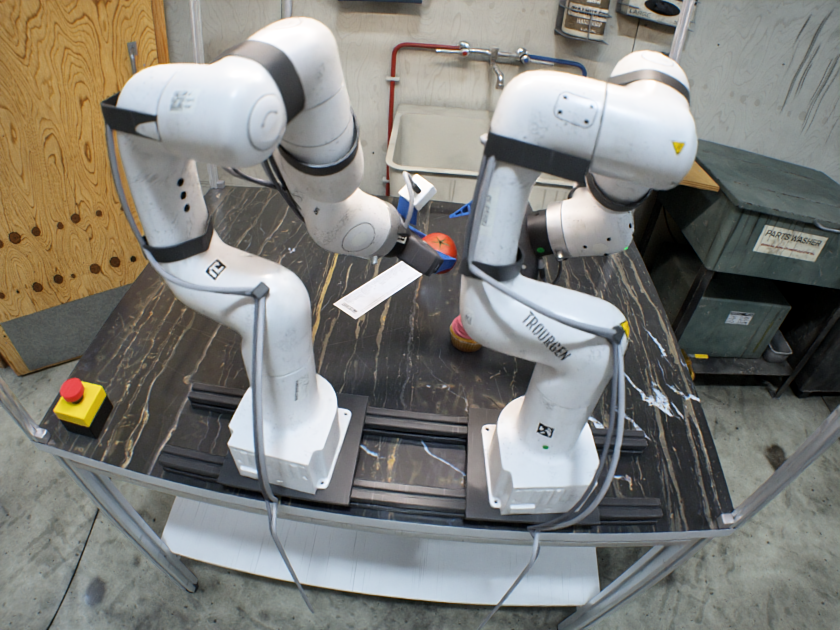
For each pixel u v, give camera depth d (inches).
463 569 42.65
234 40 57.72
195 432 26.61
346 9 55.64
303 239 42.10
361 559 42.70
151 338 31.84
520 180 15.66
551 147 14.70
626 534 23.84
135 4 42.97
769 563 50.64
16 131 44.34
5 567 42.97
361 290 37.37
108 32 43.37
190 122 12.16
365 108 65.30
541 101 14.06
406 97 64.18
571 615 42.48
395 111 65.60
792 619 45.18
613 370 17.14
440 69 61.36
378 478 25.69
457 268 40.41
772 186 53.34
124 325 32.53
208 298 18.21
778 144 64.37
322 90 14.99
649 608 47.35
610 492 25.70
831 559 50.72
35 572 43.06
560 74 14.32
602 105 13.63
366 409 27.39
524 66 60.59
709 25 53.68
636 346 34.92
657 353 34.51
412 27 57.43
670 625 45.54
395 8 55.65
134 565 46.27
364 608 46.95
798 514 55.94
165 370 29.83
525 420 21.89
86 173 52.37
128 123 13.17
